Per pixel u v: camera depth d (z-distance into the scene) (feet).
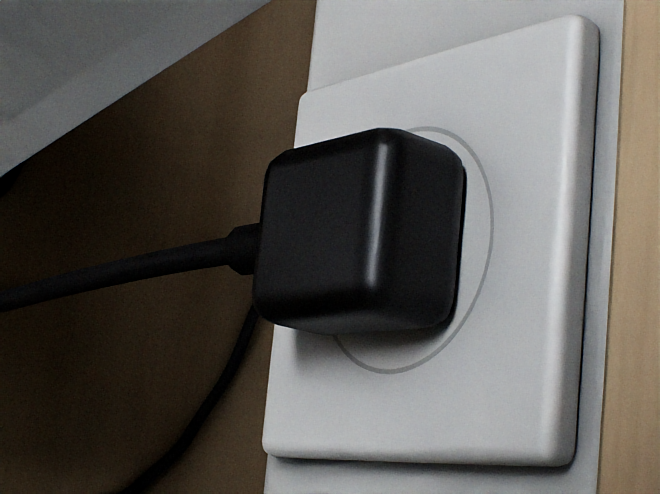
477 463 0.800
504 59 0.837
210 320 2.170
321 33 1.048
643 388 0.723
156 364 2.096
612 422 0.734
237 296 2.210
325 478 0.933
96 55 0.173
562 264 0.770
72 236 2.020
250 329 2.197
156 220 2.121
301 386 0.927
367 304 0.781
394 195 0.788
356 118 0.942
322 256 0.808
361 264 0.781
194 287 2.156
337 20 1.035
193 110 2.187
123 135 2.095
